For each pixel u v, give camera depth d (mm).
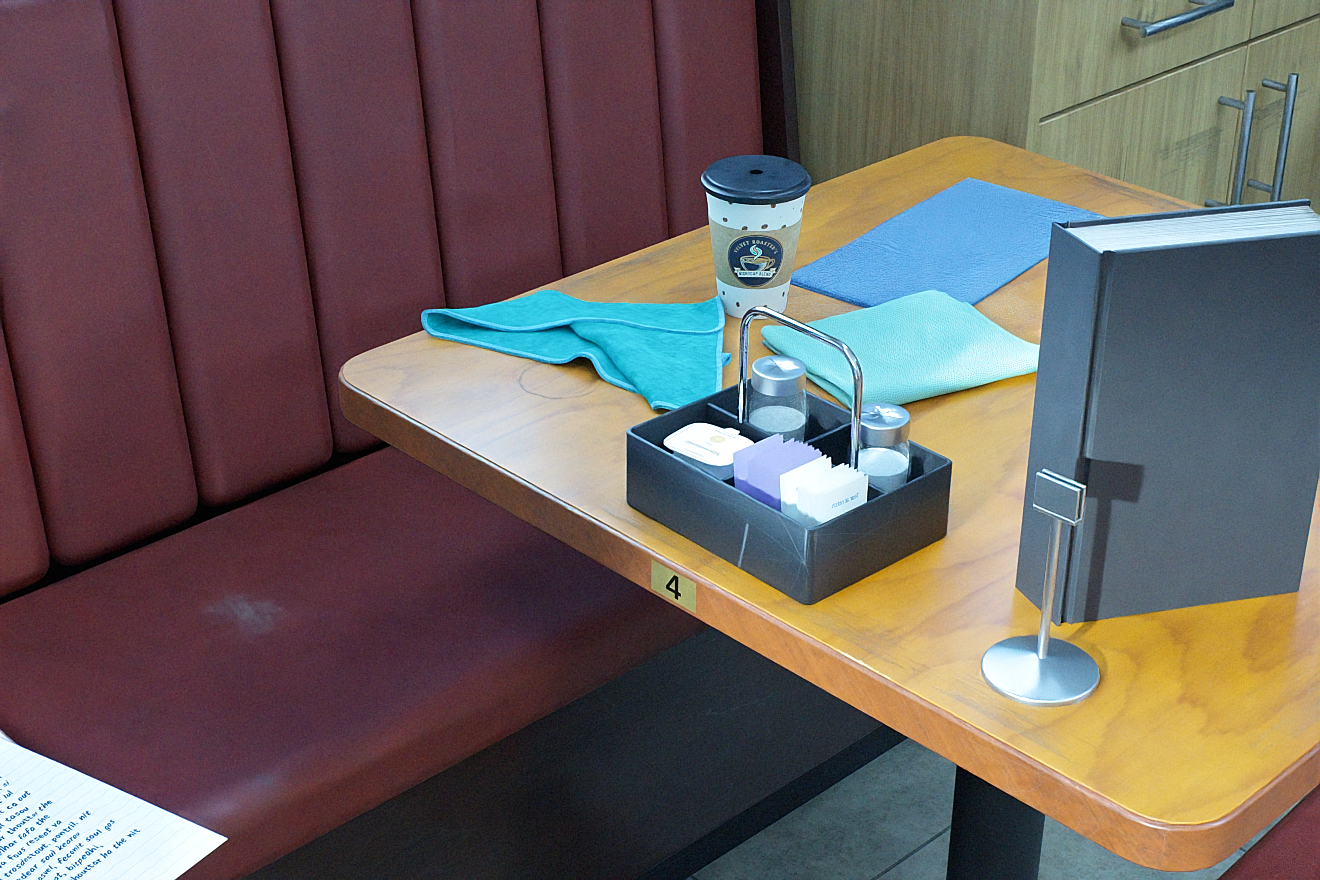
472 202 2086
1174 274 1153
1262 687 1194
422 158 2032
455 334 1596
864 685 1214
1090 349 1162
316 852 1703
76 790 1104
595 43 2147
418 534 1917
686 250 1748
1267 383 1203
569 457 1431
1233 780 1118
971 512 1368
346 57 1939
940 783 2330
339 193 1971
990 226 1791
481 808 1831
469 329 1604
